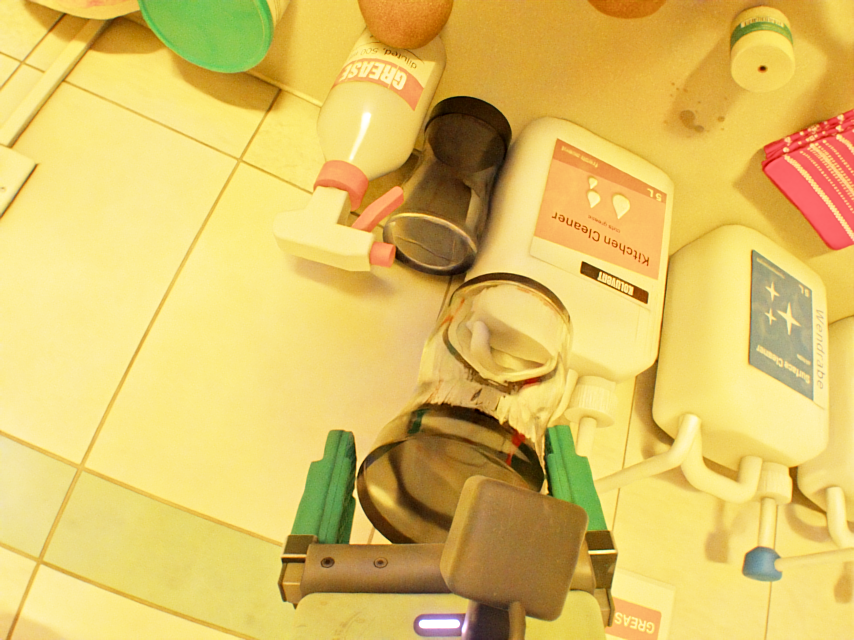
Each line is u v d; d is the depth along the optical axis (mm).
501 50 552
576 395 549
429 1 460
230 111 636
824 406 603
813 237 636
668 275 728
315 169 650
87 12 516
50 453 470
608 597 215
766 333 597
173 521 488
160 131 598
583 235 547
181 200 583
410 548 207
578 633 173
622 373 541
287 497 530
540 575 118
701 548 677
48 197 534
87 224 540
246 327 567
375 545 209
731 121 544
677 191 643
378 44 520
